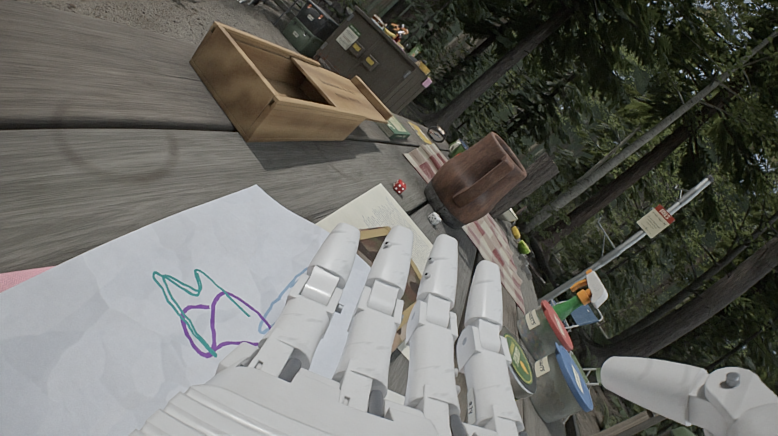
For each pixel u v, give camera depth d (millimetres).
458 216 572
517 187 1121
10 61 118
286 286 189
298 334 74
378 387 69
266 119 258
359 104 478
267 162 275
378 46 3271
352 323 91
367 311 92
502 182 528
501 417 67
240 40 297
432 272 116
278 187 264
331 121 364
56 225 107
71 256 107
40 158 114
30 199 102
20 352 70
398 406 62
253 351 62
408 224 438
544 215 6119
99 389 85
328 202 312
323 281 98
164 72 235
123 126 177
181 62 265
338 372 70
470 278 534
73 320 91
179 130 211
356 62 3403
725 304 4065
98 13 1254
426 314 100
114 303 109
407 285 276
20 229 93
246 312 159
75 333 89
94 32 190
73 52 163
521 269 992
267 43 326
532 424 332
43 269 92
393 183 508
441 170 586
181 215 166
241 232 194
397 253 115
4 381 61
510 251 992
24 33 133
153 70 225
